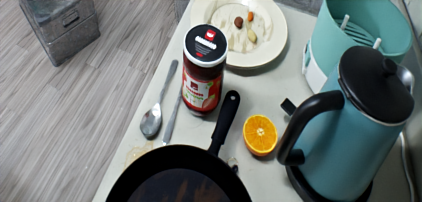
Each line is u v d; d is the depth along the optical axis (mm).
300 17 795
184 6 1881
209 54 489
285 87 628
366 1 617
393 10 564
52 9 1626
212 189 467
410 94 352
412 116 530
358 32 645
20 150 1375
